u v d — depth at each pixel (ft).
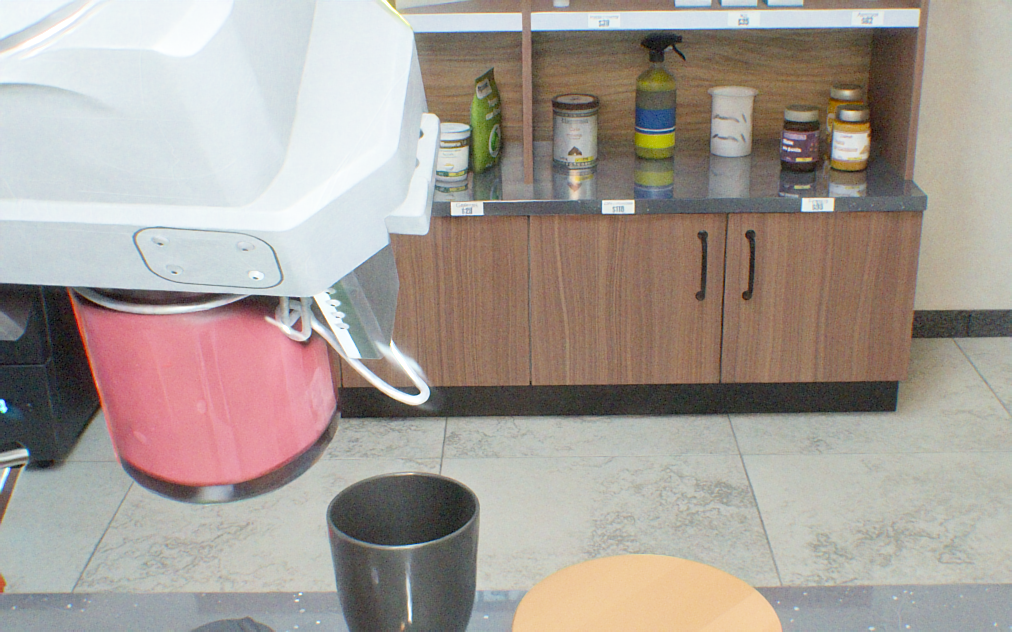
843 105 9.141
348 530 2.436
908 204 8.614
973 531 7.908
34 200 0.693
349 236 0.728
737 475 8.589
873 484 8.454
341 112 0.709
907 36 8.801
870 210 8.629
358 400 9.383
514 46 9.740
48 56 0.577
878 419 9.310
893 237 8.732
